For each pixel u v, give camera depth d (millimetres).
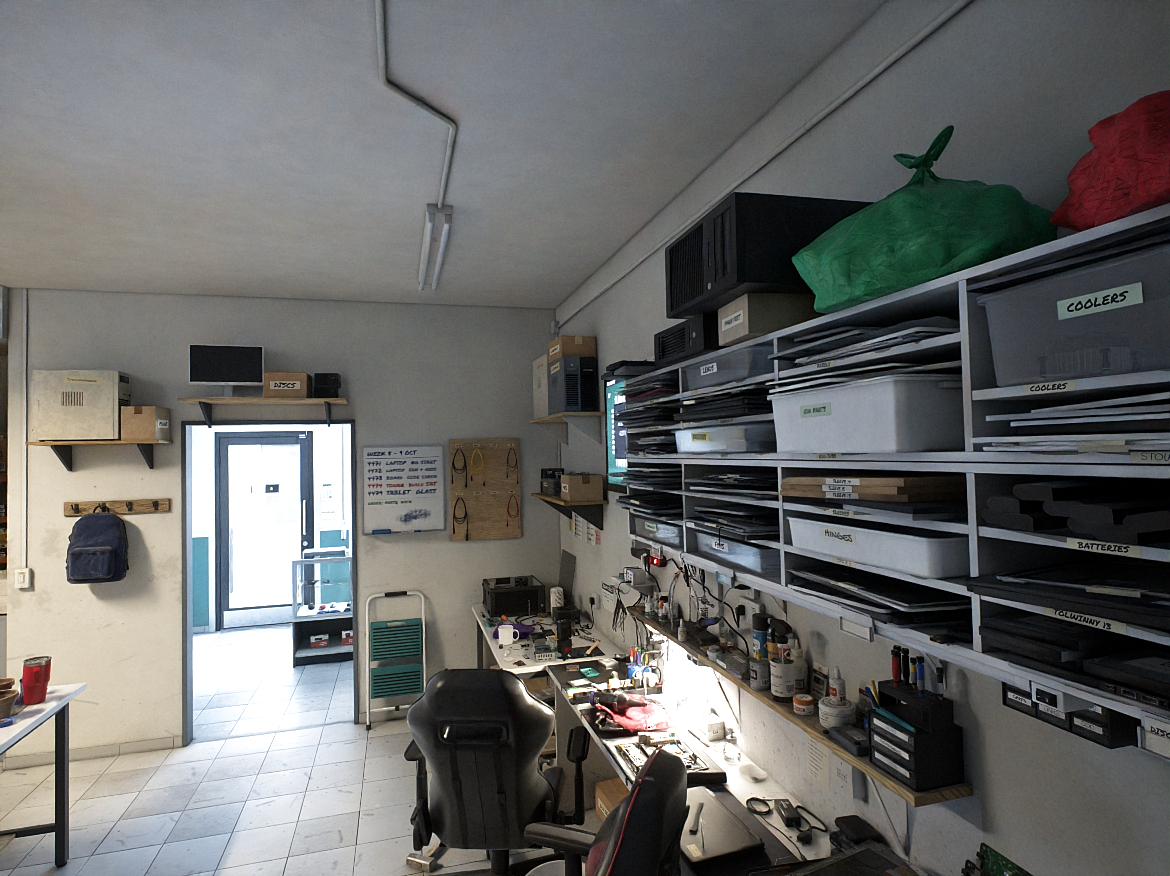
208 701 4903
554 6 1578
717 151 2371
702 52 1775
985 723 1347
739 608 2226
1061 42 1174
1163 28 1019
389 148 2290
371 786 3589
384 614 4511
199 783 3666
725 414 1575
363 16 1598
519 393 4828
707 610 2465
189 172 2444
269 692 5062
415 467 4592
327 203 2774
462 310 4735
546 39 1704
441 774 2275
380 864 2902
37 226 2966
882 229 1088
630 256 3340
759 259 1412
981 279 988
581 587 4328
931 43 1457
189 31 1640
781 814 1889
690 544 1962
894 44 1565
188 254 3421
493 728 2277
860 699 1702
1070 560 1020
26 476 3967
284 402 4271
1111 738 1013
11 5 1532
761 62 1828
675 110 2077
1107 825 1116
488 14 1602
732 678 2069
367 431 4524
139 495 4132
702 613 2470
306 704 4799
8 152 2255
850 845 1668
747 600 2217
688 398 1758
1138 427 725
